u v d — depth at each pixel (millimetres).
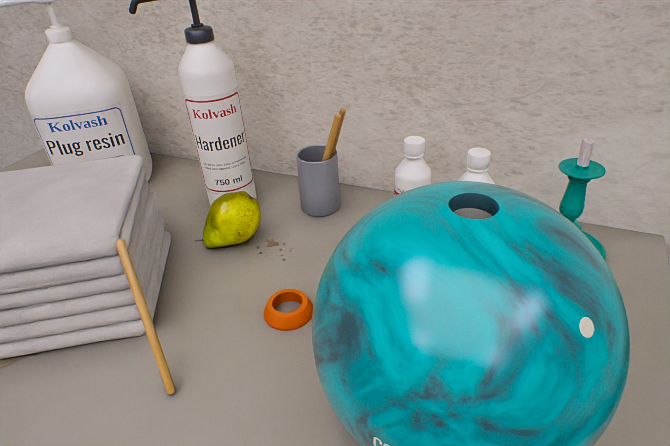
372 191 775
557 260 272
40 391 489
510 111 646
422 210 303
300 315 538
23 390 491
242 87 796
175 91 858
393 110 712
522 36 591
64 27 724
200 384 484
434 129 702
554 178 671
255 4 708
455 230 281
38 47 935
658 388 450
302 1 677
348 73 708
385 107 714
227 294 593
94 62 736
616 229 655
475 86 646
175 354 518
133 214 534
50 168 608
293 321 535
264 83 775
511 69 617
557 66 594
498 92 638
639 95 576
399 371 266
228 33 752
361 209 733
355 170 796
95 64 735
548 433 259
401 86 687
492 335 252
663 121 580
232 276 620
